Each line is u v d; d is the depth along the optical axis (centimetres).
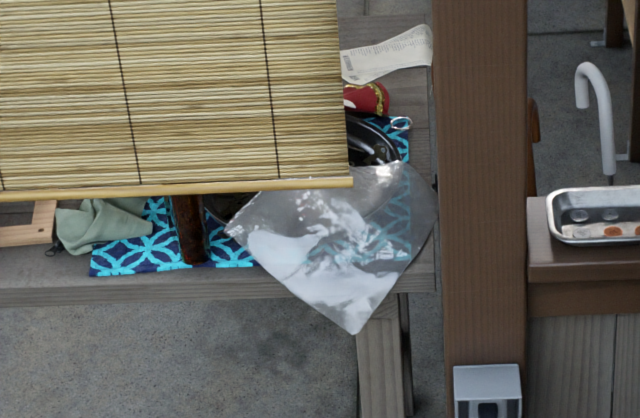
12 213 223.7
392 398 224.4
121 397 309.9
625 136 365.6
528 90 383.4
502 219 195.0
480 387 205.8
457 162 190.1
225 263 210.6
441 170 190.9
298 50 187.9
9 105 194.2
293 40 187.1
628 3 358.0
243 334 321.7
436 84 183.8
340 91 191.1
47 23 186.7
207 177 199.3
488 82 183.3
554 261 197.2
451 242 197.4
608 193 204.3
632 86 347.5
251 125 194.9
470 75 182.8
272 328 322.5
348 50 250.7
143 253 213.6
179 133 195.5
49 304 212.0
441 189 192.7
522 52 180.8
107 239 214.6
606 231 200.2
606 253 197.6
